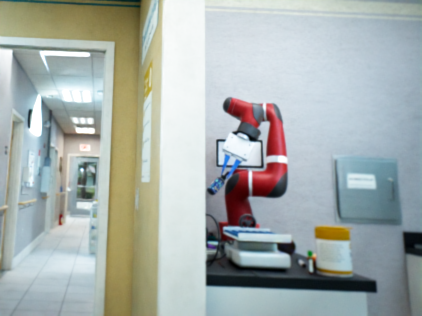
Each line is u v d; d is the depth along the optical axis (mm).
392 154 3206
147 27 2734
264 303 1732
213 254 2100
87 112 11348
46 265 7590
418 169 3188
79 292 5800
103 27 3357
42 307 5035
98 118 12305
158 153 1968
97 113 11445
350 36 3381
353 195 3123
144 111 2687
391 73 3329
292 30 3382
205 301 1729
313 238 3078
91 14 3376
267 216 3101
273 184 2652
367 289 1750
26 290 5790
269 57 3335
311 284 1749
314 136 3221
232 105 2526
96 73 7320
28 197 8504
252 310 1726
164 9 1880
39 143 9705
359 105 3274
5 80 5121
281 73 3312
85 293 5760
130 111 3232
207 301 1729
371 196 3124
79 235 12191
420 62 3350
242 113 2500
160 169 1780
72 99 9698
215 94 3270
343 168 3160
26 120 7876
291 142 3209
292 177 3159
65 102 10076
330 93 3288
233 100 2539
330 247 1803
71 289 5946
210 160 3172
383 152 3208
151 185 2173
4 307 4972
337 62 3338
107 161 3145
